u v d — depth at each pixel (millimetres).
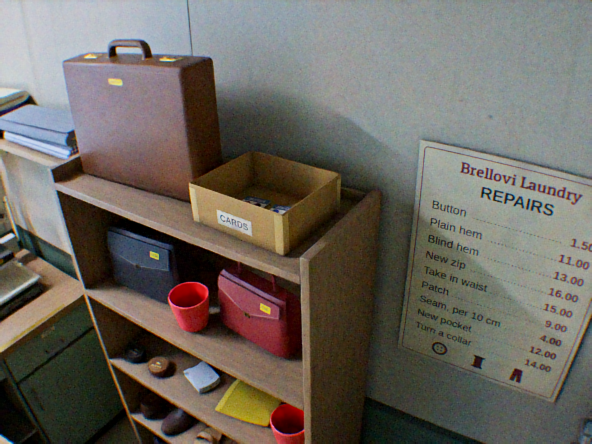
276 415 1304
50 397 2025
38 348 1932
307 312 912
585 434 897
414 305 1153
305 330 939
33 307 1985
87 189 1214
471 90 864
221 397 1457
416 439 1384
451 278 1061
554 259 901
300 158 1161
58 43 1497
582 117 766
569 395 1018
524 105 819
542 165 848
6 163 2138
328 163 1123
